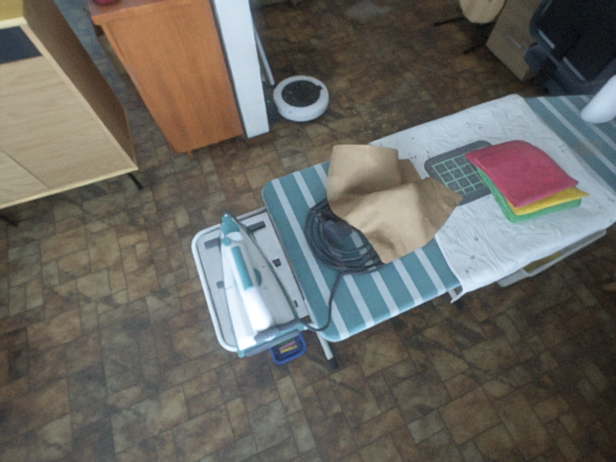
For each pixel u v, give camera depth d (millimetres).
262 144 1923
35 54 1061
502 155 716
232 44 1387
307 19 2452
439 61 2255
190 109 1599
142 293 1529
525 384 1370
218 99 1616
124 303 1507
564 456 1263
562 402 1342
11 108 1168
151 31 1254
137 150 1898
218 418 1308
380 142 765
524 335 1457
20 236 1653
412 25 2429
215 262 656
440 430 1295
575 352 1427
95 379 1368
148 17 1213
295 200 701
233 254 499
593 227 678
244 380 1369
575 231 668
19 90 1130
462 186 714
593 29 1219
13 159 1333
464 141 773
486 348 1431
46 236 1654
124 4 1170
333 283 621
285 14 2477
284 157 1882
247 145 1919
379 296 611
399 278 626
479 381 1373
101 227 1678
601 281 1569
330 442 1275
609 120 799
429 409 1327
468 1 2246
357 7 2522
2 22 961
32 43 1035
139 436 1280
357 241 660
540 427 1303
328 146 1920
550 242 658
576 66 1298
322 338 1419
